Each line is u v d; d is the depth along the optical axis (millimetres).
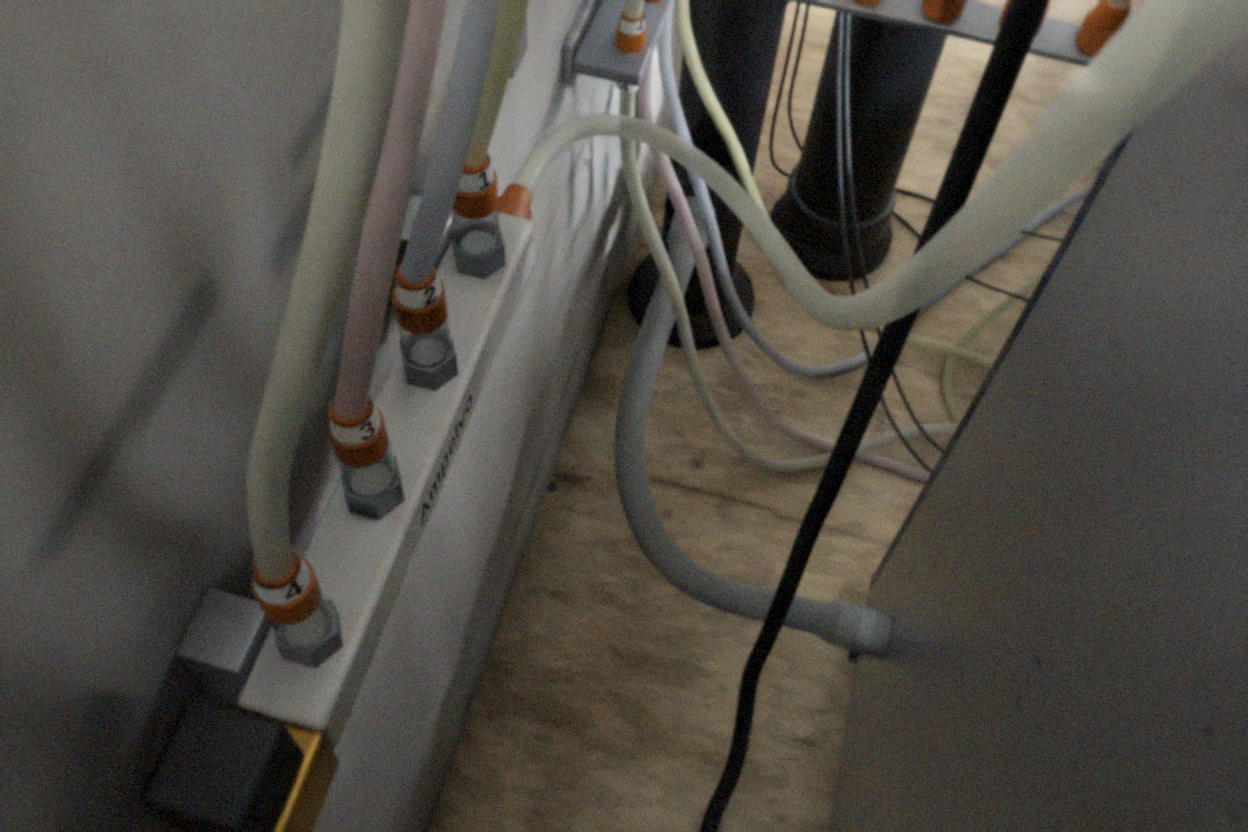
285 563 301
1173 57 122
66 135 232
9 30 207
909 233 1204
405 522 381
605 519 1003
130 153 257
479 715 902
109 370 271
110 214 255
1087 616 406
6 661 257
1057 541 465
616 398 1073
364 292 293
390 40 169
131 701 324
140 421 291
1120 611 376
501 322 442
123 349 275
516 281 450
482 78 316
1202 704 299
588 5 667
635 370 853
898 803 629
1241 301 339
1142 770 326
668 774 883
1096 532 420
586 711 908
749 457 1010
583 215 852
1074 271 544
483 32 307
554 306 829
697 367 917
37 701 274
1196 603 319
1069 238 569
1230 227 362
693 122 907
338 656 353
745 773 886
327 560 371
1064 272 562
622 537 994
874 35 926
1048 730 416
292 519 417
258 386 358
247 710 307
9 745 266
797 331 1126
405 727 689
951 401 1077
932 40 929
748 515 1011
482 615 854
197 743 300
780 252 447
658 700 916
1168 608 338
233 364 337
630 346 1107
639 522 830
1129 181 488
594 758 888
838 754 898
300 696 346
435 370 399
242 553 378
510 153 595
